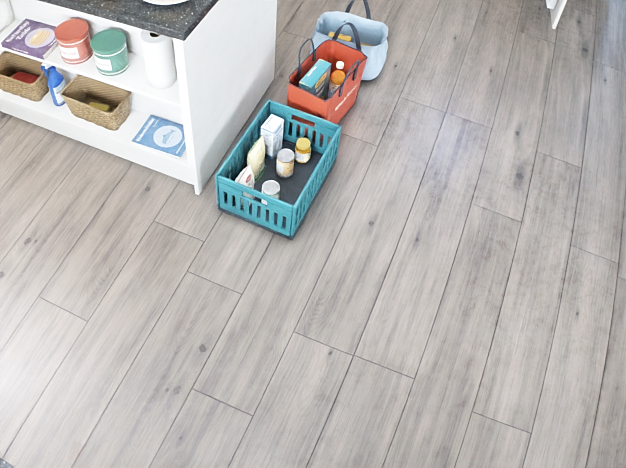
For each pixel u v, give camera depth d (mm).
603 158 2878
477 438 2097
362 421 2144
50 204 2683
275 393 2206
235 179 2584
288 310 2402
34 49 2469
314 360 2282
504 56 3300
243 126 2956
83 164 2815
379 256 2547
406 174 2798
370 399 2192
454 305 2414
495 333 2341
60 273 2483
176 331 2345
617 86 3196
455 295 2441
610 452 2039
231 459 2063
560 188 2763
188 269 2504
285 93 3089
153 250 2554
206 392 2206
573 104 3095
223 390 2211
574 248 2570
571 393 2185
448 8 3541
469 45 3344
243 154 2690
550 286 2461
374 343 2322
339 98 2777
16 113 2963
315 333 2346
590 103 3105
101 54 2314
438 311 2400
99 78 2405
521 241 2591
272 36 2886
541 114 3043
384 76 3174
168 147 2626
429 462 2051
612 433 2082
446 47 3326
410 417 2150
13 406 2148
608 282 2468
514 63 3269
